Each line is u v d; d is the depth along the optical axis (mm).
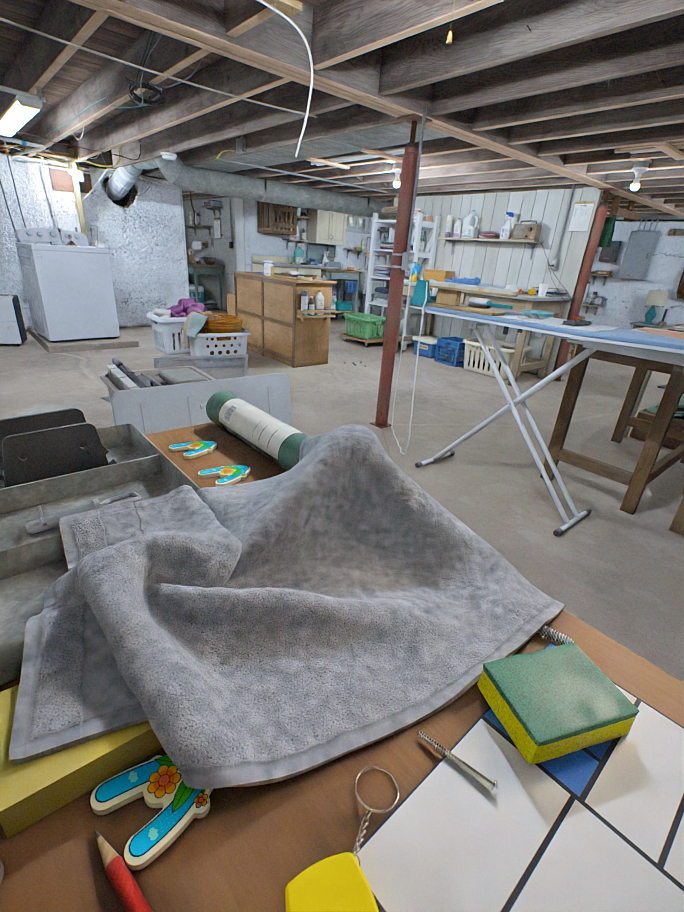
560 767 270
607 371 5511
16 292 5184
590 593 1695
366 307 6252
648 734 293
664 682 336
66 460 525
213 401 722
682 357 1644
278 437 594
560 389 4533
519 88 2083
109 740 249
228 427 686
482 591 400
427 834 234
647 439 2138
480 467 2674
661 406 2065
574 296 4552
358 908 195
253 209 6618
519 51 1688
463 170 4055
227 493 470
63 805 238
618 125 2471
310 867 207
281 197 5250
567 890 217
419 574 418
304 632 333
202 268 7628
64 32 1902
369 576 409
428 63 1974
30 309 4878
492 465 2712
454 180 4577
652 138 2685
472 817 243
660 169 3622
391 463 450
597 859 229
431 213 5607
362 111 2800
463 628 365
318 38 1883
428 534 429
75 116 3278
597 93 2181
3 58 2667
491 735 285
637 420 3087
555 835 237
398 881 216
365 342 5897
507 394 2189
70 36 1857
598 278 7235
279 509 403
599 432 3399
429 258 5774
